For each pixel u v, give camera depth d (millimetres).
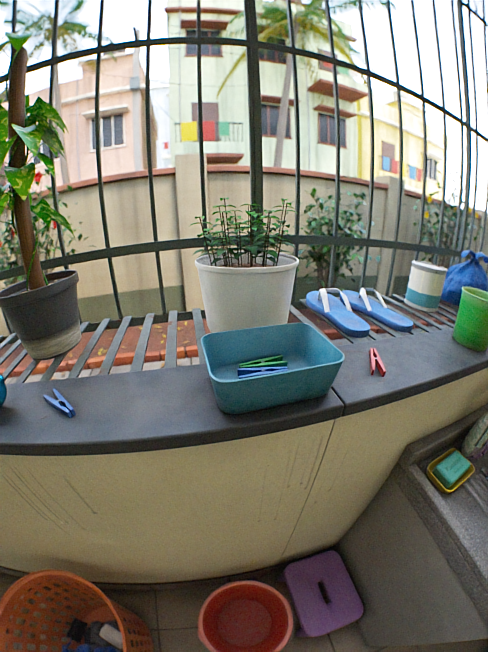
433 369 356
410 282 622
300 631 478
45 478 291
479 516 293
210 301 451
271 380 275
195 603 646
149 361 2157
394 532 447
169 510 373
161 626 549
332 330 2438
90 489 315
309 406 307
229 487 364
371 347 431
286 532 530
